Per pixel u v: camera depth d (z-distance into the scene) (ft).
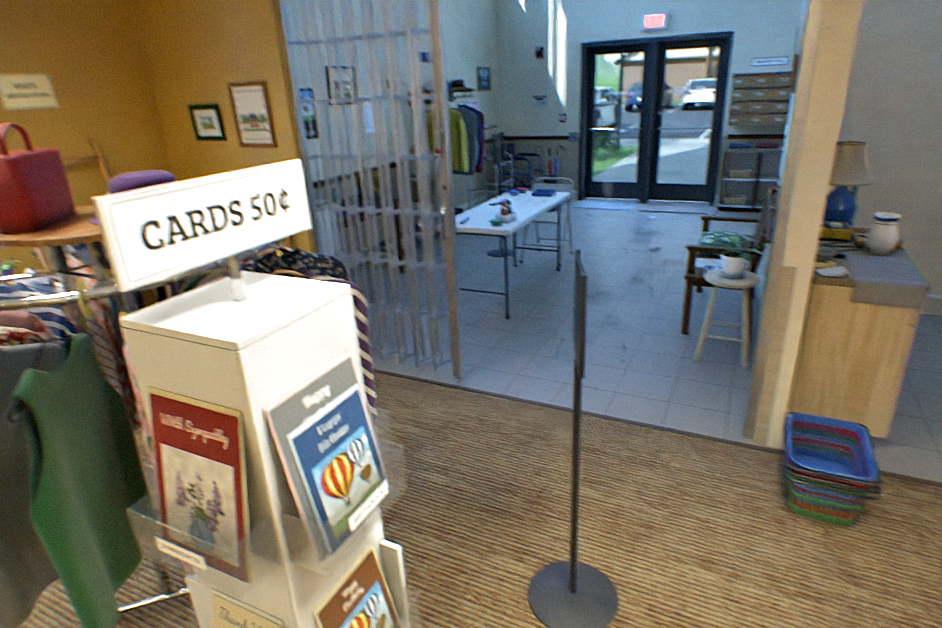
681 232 21.899
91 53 11.294
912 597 6.501
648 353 12.513
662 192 27.307
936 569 6.843
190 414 1.864
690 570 7.002
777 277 8.378
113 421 4.959
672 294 15.790
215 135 12.121
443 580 7.038
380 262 11.887
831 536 7.400
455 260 10.842
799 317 8.347
